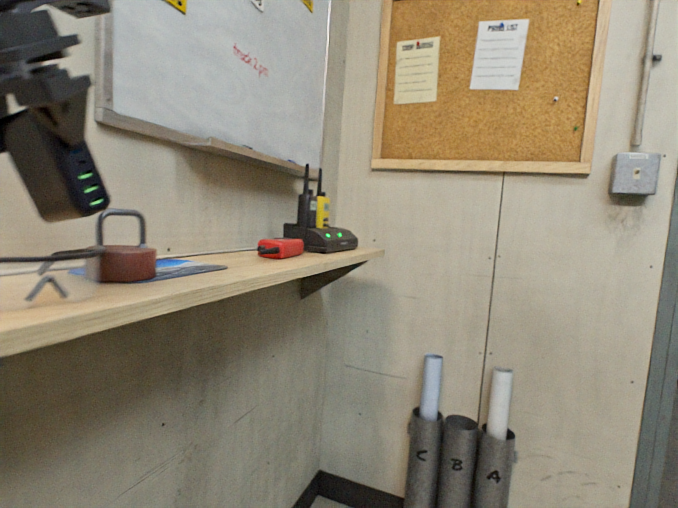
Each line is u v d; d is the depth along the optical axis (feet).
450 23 4.134
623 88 3.648
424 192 4.387
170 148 2.305
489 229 4.158
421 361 4.518
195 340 2.665
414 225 4.452
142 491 2.356
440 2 4.158
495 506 3.977
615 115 3.684
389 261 4.587
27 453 1.723
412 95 4.324
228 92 2.677
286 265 2.284
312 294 4.385
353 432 4.895
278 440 3.953
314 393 4.715
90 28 1.802
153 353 2.333
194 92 2.386
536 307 4.035
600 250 3.795
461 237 4.269
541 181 3.948
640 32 3.575
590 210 3.806
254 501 3.621
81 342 1.907
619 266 3.745
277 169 3.286
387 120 4.448
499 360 4.201
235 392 3.167
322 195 3.500
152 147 2.185
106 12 1.237
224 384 3.019
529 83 3.894
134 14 1.959
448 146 4.218
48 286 1.334
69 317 1.030
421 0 4.229
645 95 3.513
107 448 2.100
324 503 4.994
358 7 4.539
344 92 4.666
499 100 4.004
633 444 3.792
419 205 4.417
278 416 3.904
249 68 2.867
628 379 3.774
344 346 4.868
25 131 1.040
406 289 4.532
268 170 3.307
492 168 4.044
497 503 3.974
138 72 2.012
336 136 4.591
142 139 2.120
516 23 3.902
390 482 4.751
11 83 0.885
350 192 4.715
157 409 2.405
